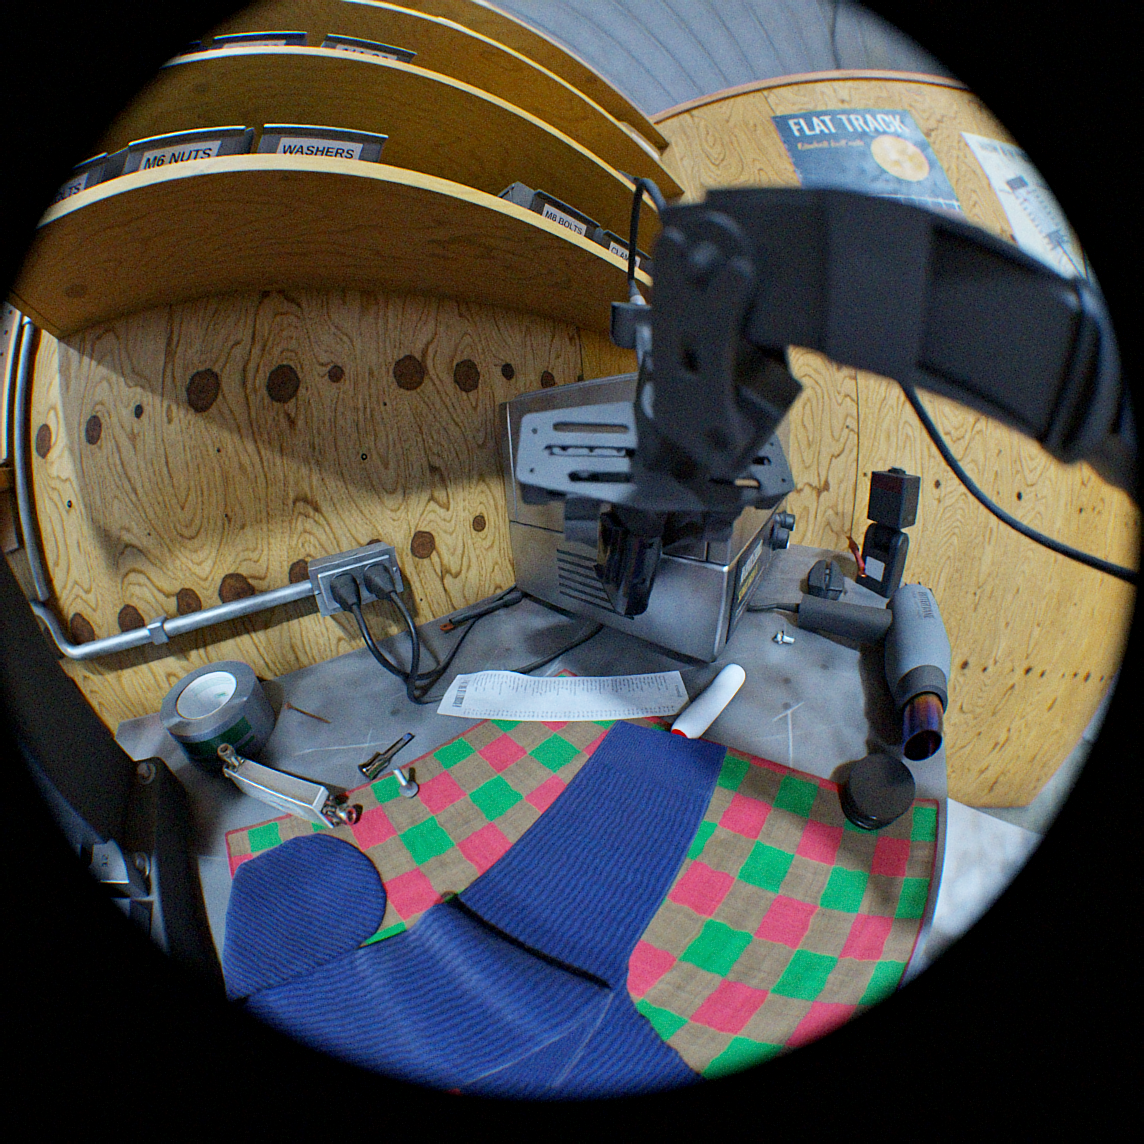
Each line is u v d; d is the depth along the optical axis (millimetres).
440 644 373
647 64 760
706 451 101
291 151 92
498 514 504
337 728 223
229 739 143
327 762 183
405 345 366
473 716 258
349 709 250
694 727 201
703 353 78
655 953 56
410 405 385
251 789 118
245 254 153
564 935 73
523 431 167
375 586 298
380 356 346
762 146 396
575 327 577
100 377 93
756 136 389
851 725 167
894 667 166
